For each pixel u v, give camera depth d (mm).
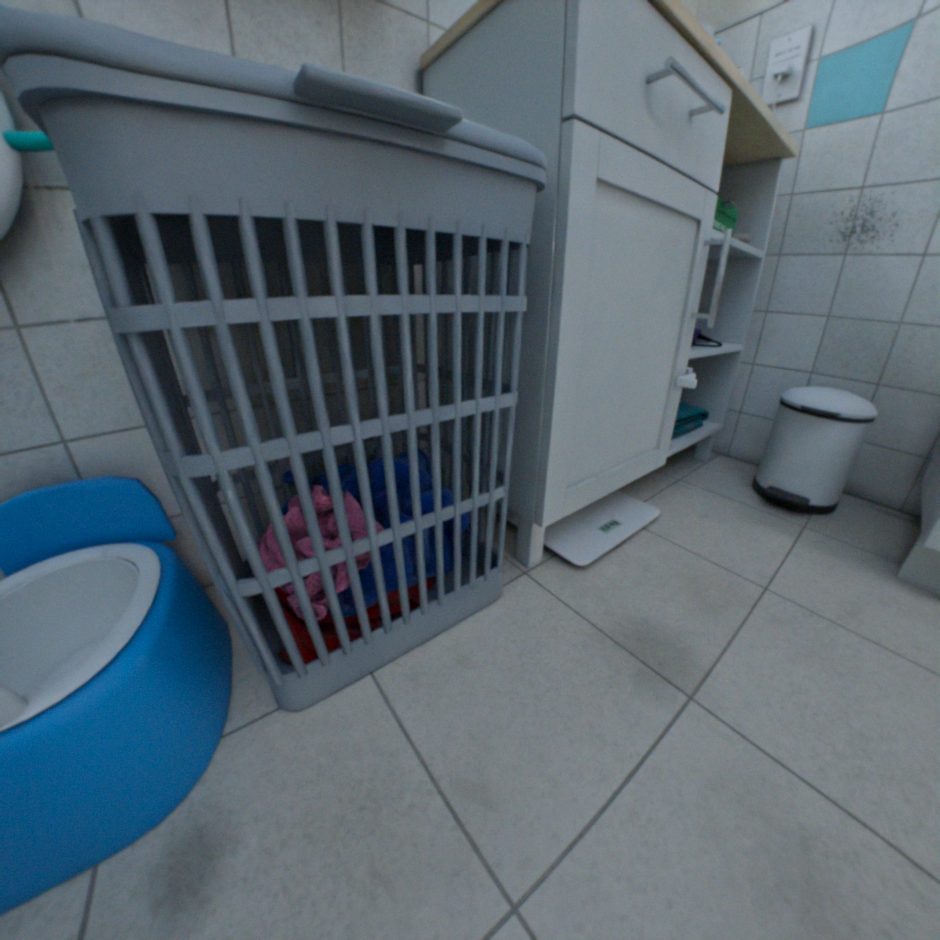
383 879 275
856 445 725
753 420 1040
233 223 432
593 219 435
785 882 258
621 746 377
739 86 509
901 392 752
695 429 978
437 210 299
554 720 407
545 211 418
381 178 262
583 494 624
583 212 410
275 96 200
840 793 312
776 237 871
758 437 1040
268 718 403
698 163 519
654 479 982
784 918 240
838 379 848
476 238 460
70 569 401
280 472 570
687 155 496
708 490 921
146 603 346
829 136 722
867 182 697
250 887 263
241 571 531
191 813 308
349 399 315
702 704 415
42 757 232
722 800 320
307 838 299
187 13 349
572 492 600
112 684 276
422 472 561
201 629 412
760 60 769
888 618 511
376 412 690
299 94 203
